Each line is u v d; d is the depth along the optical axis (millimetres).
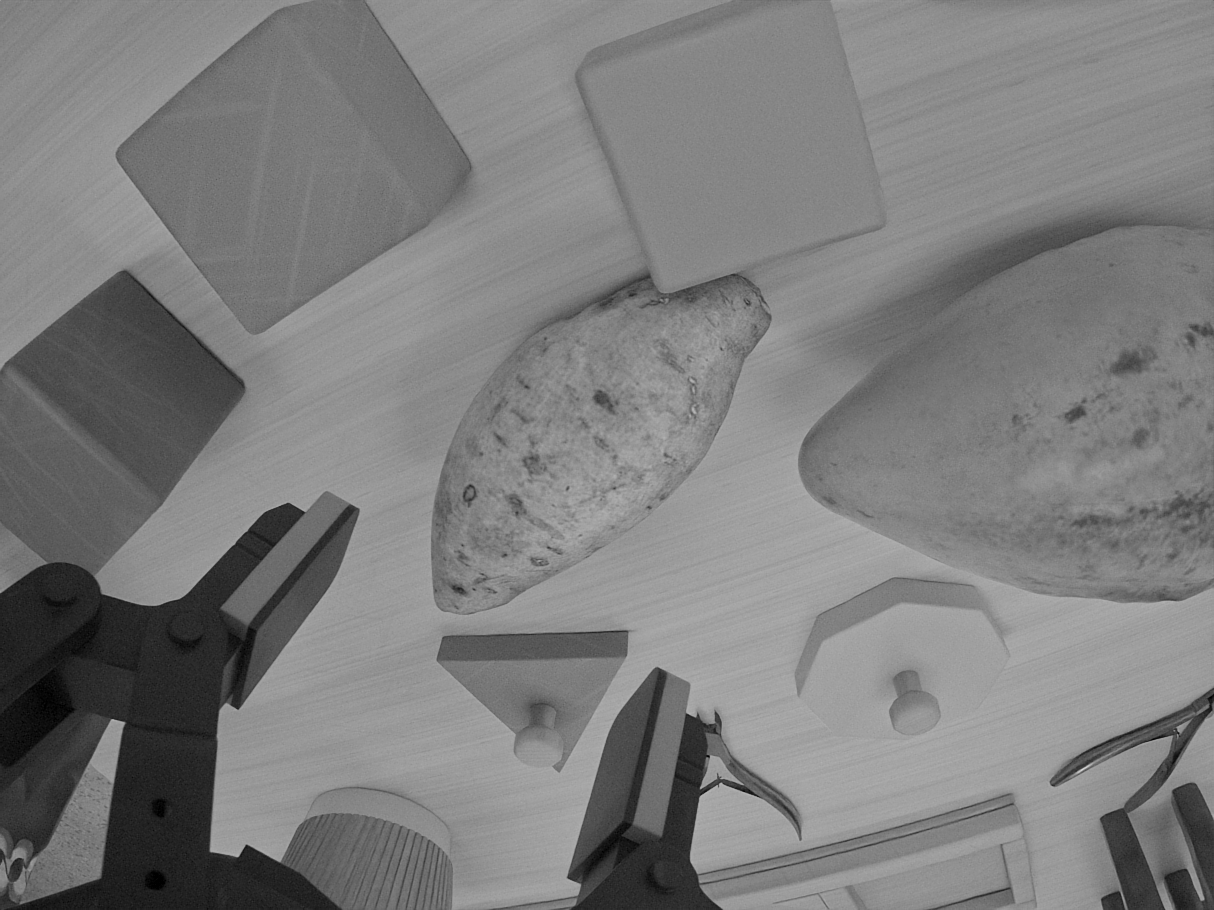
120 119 190
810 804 356
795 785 347
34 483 186
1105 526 151
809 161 164
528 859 391
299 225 162
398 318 225
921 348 173
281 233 163
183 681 101
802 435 243
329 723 332
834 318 221
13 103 185
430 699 318
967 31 176
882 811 360
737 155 164
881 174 198
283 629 131
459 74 186
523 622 291
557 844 381
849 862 363
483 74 187
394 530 269
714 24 150
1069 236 204
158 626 105
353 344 230
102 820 1807
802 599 281
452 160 186
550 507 197
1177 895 401
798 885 367
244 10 176
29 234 208
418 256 214
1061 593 173
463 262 215
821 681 287
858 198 169
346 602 289
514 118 193
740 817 362
